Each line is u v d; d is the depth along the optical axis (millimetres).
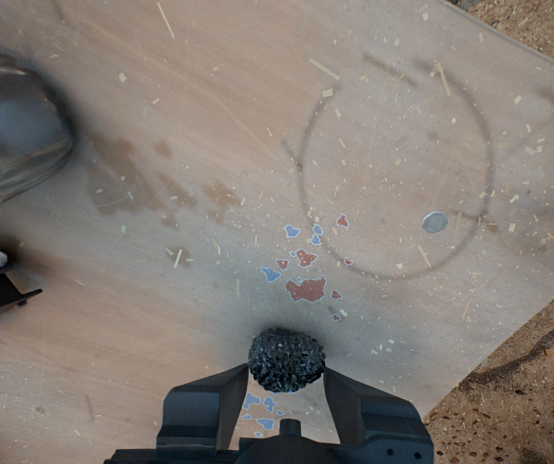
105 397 297
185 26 176
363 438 175
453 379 280
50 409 302
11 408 301
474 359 270
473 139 198
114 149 204
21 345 272
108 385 291
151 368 283
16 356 277
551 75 185
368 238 226
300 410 302
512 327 255
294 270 239
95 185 214
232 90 188
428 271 237
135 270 241
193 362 280
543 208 215
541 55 183
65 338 269
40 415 305
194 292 249
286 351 234
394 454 168
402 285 242
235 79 186
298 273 240
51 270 242
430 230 222
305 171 207
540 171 206
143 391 294
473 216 218
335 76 184
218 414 182
